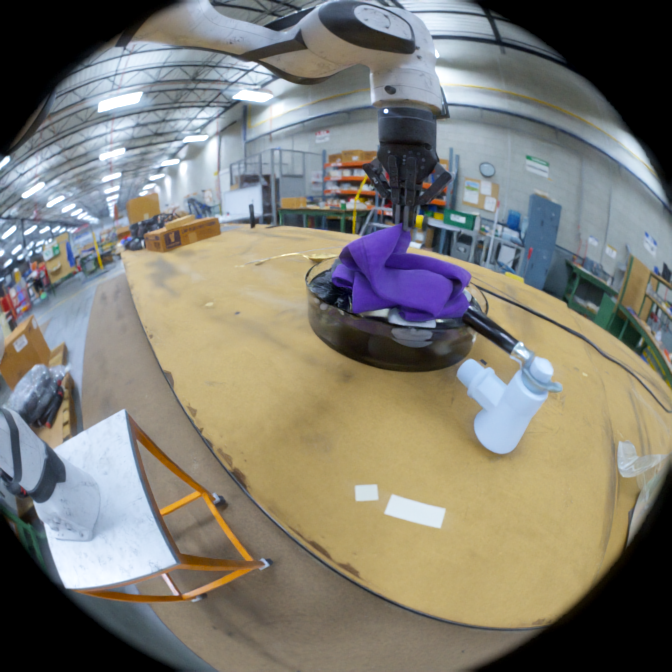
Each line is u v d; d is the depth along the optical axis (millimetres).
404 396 245
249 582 485
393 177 241
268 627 302
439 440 194
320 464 181
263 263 649
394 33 58
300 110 4498
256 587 469
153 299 472
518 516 108
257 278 544
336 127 4304
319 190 5720
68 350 1594
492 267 2331
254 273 576
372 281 265
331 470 176
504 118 1913
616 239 1363
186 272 628
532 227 2558
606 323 1196
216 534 648
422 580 87
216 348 314
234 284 517
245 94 3873
